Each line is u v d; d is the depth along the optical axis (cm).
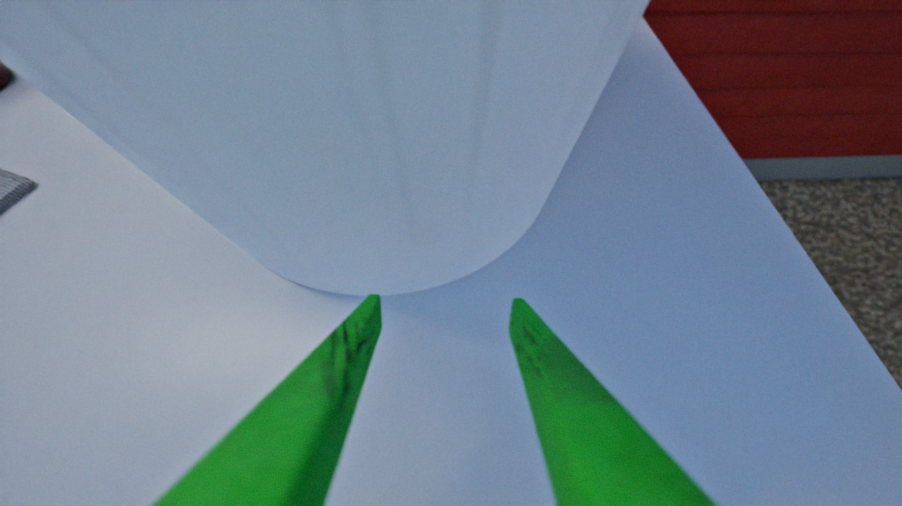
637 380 17.3
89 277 19.7
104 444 15.4
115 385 16.7
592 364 17.7
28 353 17.4
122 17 5.8
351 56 6.6
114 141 10.1
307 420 5.8
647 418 16.4
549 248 21.4
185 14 5.7
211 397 16.5
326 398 6.3
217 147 8.6
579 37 8.6
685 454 15.7
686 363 17.8
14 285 19.3
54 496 14.4
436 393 16.8
